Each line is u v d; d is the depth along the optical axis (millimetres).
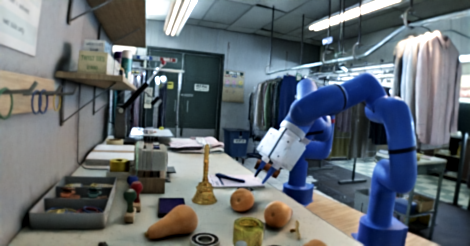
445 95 1606
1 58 409
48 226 513
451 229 2506
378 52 4747
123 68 1584
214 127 5768
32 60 546
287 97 3376
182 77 5462
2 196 426
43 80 579
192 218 569
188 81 5522
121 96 3071
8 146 454
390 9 3659
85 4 963
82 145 1105
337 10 3986
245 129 5604
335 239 596
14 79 433
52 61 679
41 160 632
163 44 5219
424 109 1528
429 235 2292
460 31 3269
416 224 2642
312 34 5462
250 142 6008
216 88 5738
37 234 486
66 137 860
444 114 1613
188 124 5570
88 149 1234
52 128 714
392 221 805
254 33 5870
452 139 5106
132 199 613
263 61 5988
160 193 829
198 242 510
